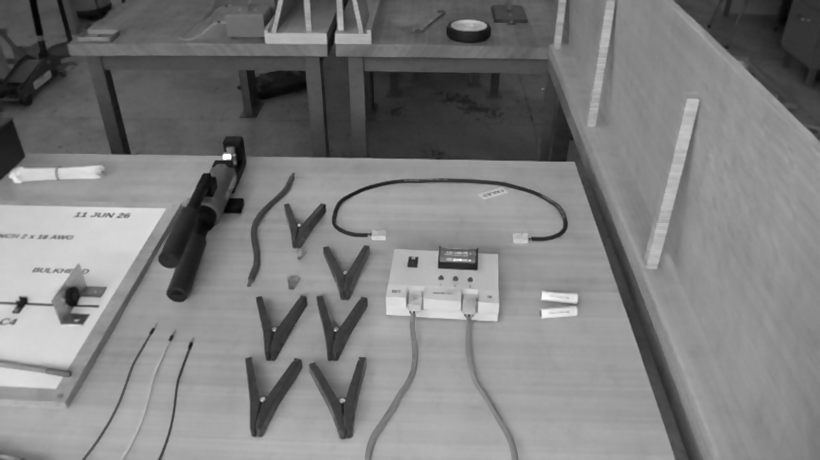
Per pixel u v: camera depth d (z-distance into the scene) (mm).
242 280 978
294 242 1031
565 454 725
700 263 844
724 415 729
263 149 3266
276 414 773
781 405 634
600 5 1323
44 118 3586
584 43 1520
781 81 3996
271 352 832
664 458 719
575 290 956
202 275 988
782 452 636
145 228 1069
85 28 4868
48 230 1065
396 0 2187
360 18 1788
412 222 1103
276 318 910
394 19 2015
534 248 1041
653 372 2041
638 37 1062
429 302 889
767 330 657
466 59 1874
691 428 754
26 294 932
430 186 1198
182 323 901
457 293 896
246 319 908
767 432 669
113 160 1285
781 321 625
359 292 955
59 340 856
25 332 868
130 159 1288
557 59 1645
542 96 3791
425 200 1159
